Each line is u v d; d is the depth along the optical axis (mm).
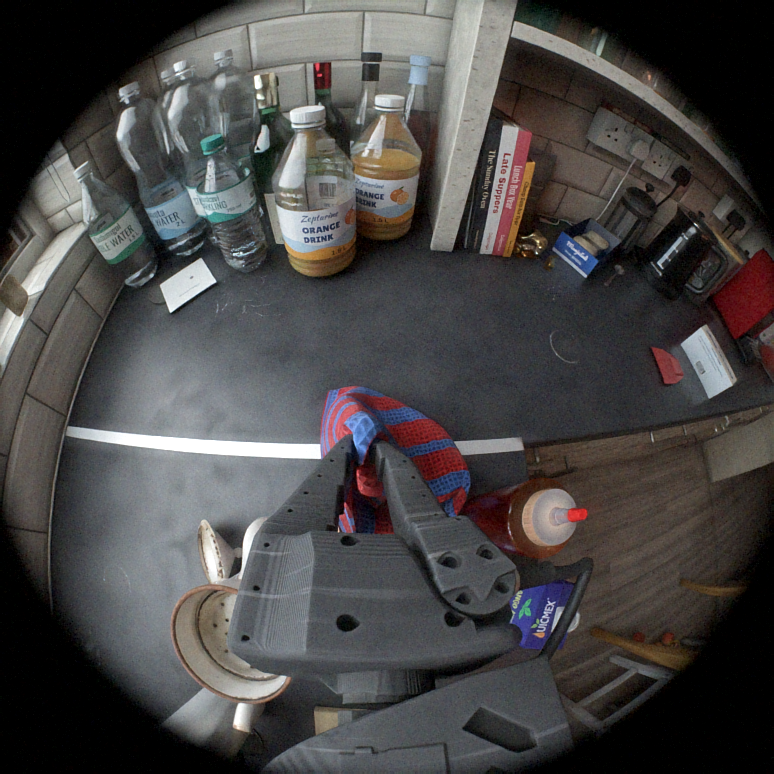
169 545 248
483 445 334
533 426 350
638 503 1157
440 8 204
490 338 407
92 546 220
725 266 366
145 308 395
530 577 70
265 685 110
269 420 330
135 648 171
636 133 318
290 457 312
